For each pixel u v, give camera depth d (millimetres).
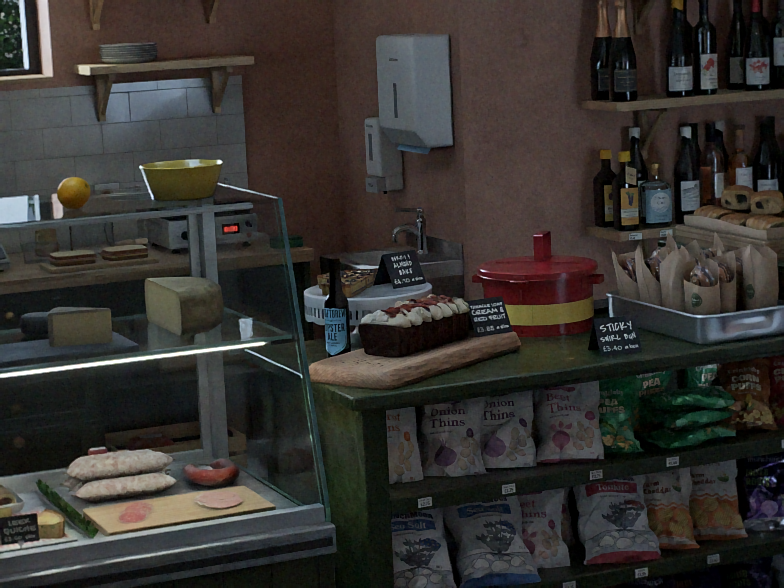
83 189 4104
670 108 6168
